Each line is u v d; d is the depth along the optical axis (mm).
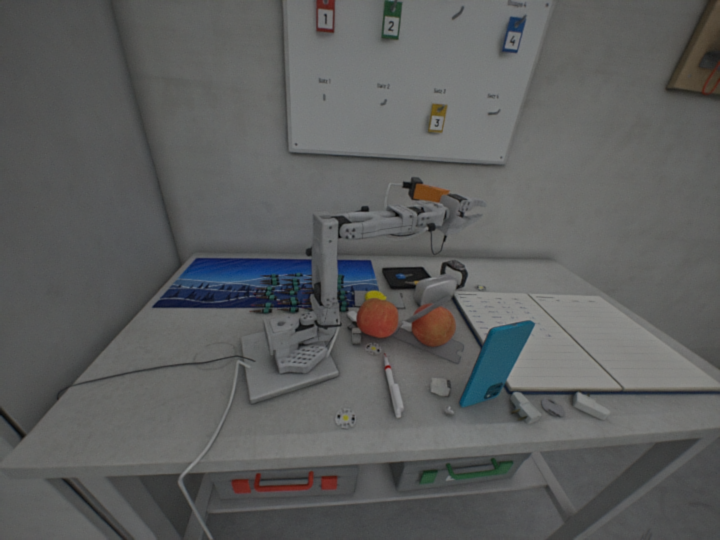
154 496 717
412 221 435
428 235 874
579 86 695
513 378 477
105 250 550
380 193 793
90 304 515
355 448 371
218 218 790
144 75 611
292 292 665
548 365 508
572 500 1091
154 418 387
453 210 472
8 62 368
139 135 645
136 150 636
